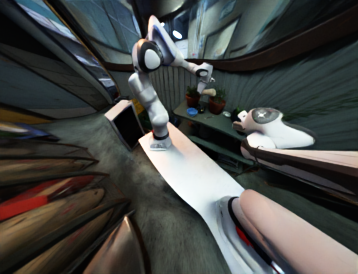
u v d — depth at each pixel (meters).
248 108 0.846
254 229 0.266
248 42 2.980
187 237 0.800
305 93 0.635
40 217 0.772
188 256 0.761
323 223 0.975
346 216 1.036
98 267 0.684
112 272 0.663
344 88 0.614
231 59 0.637
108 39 2.822
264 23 2.818
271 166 0.168
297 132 0.211
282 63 0.577
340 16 0.501
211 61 0.678
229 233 0.345
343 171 0.117
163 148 0.766
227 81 0.779
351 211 1.066
